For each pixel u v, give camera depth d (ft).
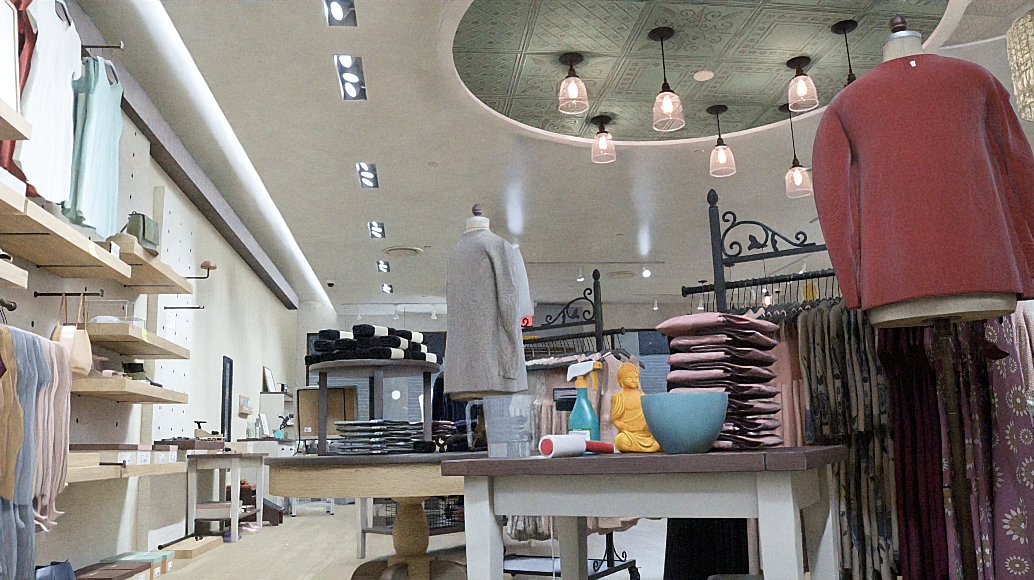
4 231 10.623
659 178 24.305
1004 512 6.871
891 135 6.132
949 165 5.896
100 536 15.066
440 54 14.814
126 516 16.508
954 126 5.945
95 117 12.735
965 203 5.817
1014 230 5.930
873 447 7.538
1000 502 6.919
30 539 8.372
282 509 26.110
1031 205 5.874
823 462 5.070
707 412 5.082
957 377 7.725
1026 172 5.877
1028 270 5.846
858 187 6.454
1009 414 7.305
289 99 16.907
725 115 18.239
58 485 9.065
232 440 27.669
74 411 14.024
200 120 19.692
